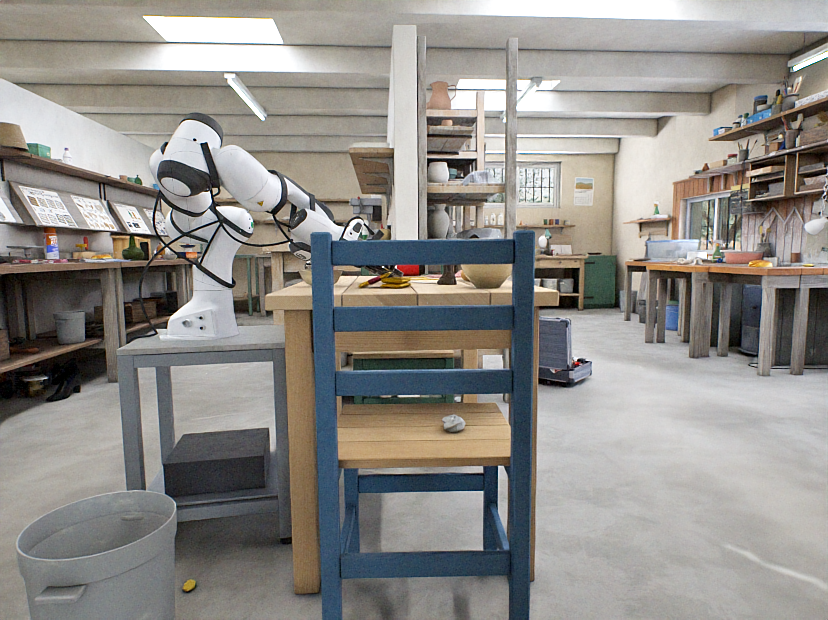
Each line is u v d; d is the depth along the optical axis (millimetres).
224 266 1568
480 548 1511
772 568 1403
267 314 7432
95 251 4549
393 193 3110
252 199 1328
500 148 7729
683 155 6198
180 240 1565
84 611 900
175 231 1535
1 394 3170
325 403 965
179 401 3055
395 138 2753
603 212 8096
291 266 2842
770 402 2930
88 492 1891
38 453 2269
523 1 3301
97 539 1109
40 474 2050
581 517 1682
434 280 1760
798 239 4499
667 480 1947
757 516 1678
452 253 949
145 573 956
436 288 1365
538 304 1241
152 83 5191
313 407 1279
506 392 979
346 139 7557
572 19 3362
